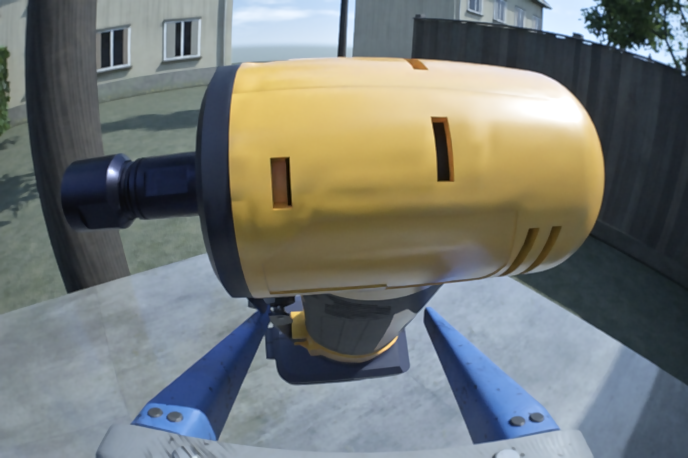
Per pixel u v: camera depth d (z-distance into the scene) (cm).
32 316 58.9
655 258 226.4
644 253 235.5
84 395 45.9
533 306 74.2
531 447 6.3
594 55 231.1
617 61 215.0
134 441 6.3
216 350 13.0
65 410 42.0
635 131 221.4
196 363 11.8
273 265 7.6
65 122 65.7
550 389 53.0
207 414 9.3
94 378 49.6
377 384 56.2
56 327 58.0
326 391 54.5
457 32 339.0
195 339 62.2
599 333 64.7
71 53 60.2
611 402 47.7
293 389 54.5
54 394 43.9
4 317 56.0
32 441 34.1
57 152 67.5
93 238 80.5
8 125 723.5
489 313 72.4
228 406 11.2
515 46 291.8
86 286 83.9
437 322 16.5
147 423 7.8
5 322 54.8
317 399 53.0
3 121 669.1
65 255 78.1
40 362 48.9
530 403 8.9
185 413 8.6
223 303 71.9
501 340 65.1
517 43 289.2
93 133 74.5
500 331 67.4
